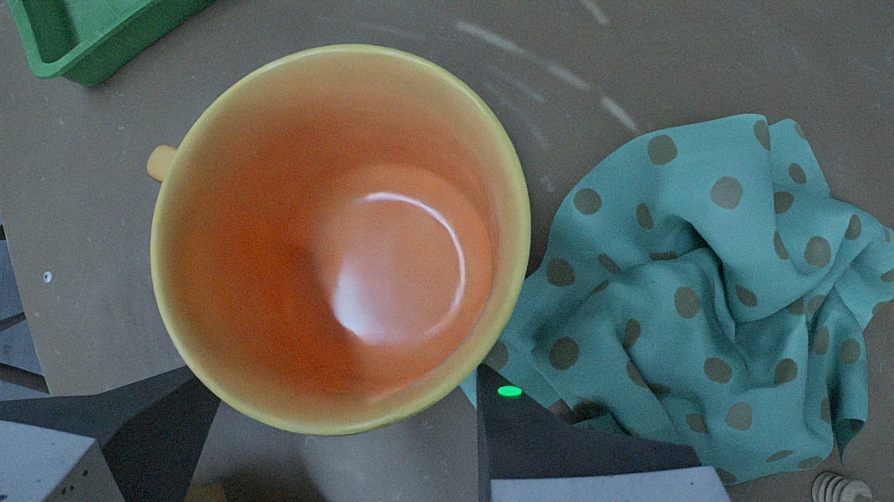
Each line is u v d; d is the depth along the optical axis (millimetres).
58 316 245
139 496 86
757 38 280
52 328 244
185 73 275
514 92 270
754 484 226
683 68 274
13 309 1142
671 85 271
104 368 240
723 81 272
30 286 249
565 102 268
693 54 276
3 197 261
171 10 261
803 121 268
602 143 263
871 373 236
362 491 229
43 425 79
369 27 279
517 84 271
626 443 84
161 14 258
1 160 267
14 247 254
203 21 283
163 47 280
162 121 269
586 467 78
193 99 271
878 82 276
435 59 274
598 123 266
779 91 272
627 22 280
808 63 277
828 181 260
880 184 260
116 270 251
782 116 268
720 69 274
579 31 278
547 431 91
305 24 280
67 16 283
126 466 83
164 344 243
